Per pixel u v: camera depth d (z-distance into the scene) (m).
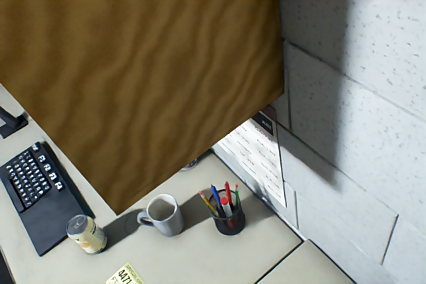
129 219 1.146
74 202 1.195
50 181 1.261
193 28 0.435
